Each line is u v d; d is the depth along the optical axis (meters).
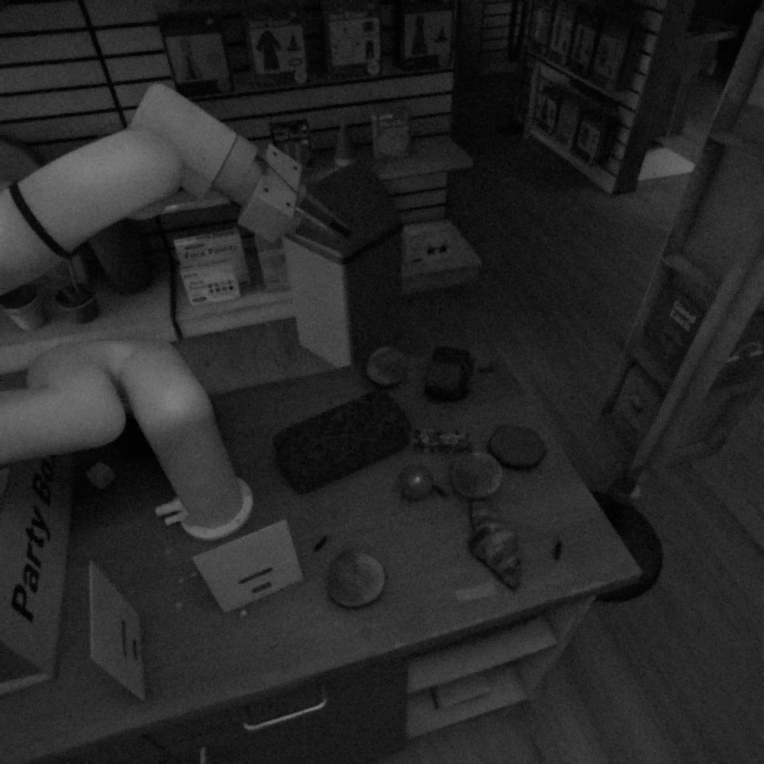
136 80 2.328
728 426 1.266
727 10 5.801
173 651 0.766
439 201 3.107
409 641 0.766
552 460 0.983
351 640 0.769
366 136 2.742
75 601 0.822
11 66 2.186
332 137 2.700
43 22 2.111
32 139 2.363
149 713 0.711
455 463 0.917
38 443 0.616
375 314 2.318
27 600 0.728
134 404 0.712
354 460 0.953
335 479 0.962
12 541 0.727
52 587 0.804
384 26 2.429
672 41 2.997
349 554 0.785
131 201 0.551
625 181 3.553
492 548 0.816
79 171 0.525
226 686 0.731
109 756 0.807
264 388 1.138
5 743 0.693
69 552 0.881
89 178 0.528
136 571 0.854
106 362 0.736
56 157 2.434
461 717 1.382
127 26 2.196
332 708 0.943
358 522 0.905
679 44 3.020
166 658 0.759
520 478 0.957
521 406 1.079
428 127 2.796
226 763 1.000
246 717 0.809
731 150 0.933
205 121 0.626
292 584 0.832
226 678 0.738
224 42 2.185
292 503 0.936
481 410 1.075
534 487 0.943
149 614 0.805
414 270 2.813
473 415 1.066
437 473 0.971
